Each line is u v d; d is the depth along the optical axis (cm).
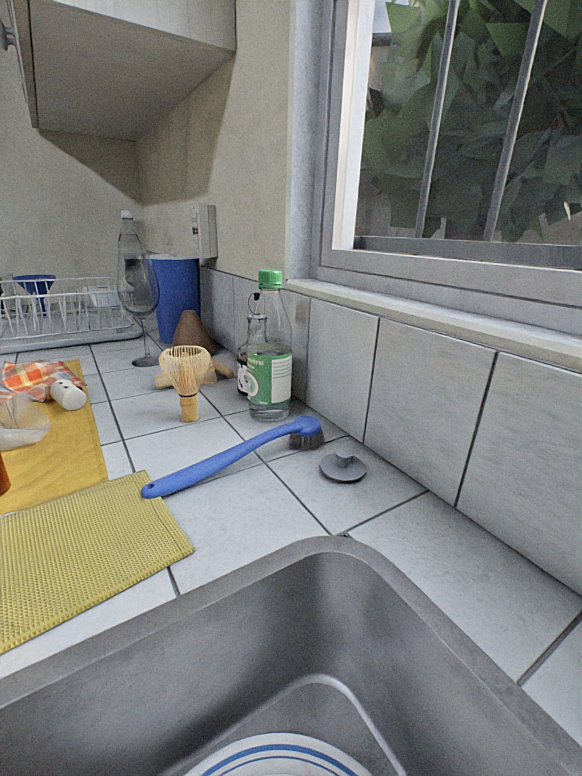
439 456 40.2
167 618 27.8
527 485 32.4
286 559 33.1
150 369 76.3
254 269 71.8
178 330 82.5
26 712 23.3
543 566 32.5
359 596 34.5
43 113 99.7
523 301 35.5
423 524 37.8
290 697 37.3
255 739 32.6
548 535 31.6
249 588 30.9
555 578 32.1
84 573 30.8
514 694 23.7
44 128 115.5
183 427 54.7
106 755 28.0
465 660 25.6
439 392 38.6
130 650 26.2
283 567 32.4
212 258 89.7
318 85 53.8
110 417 56.9
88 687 25.3
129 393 65.2
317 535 36.0
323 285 56.6
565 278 32.6
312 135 56.0
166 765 31.9
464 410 36.4
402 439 44.5
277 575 32.3
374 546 35.0
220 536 35.6
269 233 64.4
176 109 91.6
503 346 33.1
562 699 23.7
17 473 43.5
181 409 55.5
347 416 53.1
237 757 31.5
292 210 58.7
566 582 31.0
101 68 69.9
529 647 26.6
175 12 55.9
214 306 91.6
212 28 59.1
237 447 44.7
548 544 31.8
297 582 34.1
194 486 42.4
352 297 49.4
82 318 111.6
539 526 32.1
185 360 52.8
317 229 60.5
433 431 40.2
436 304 43.9
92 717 26.2
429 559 33.7
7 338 82.5
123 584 30.1
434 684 28.1
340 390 53.4
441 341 37.2
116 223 139.3
